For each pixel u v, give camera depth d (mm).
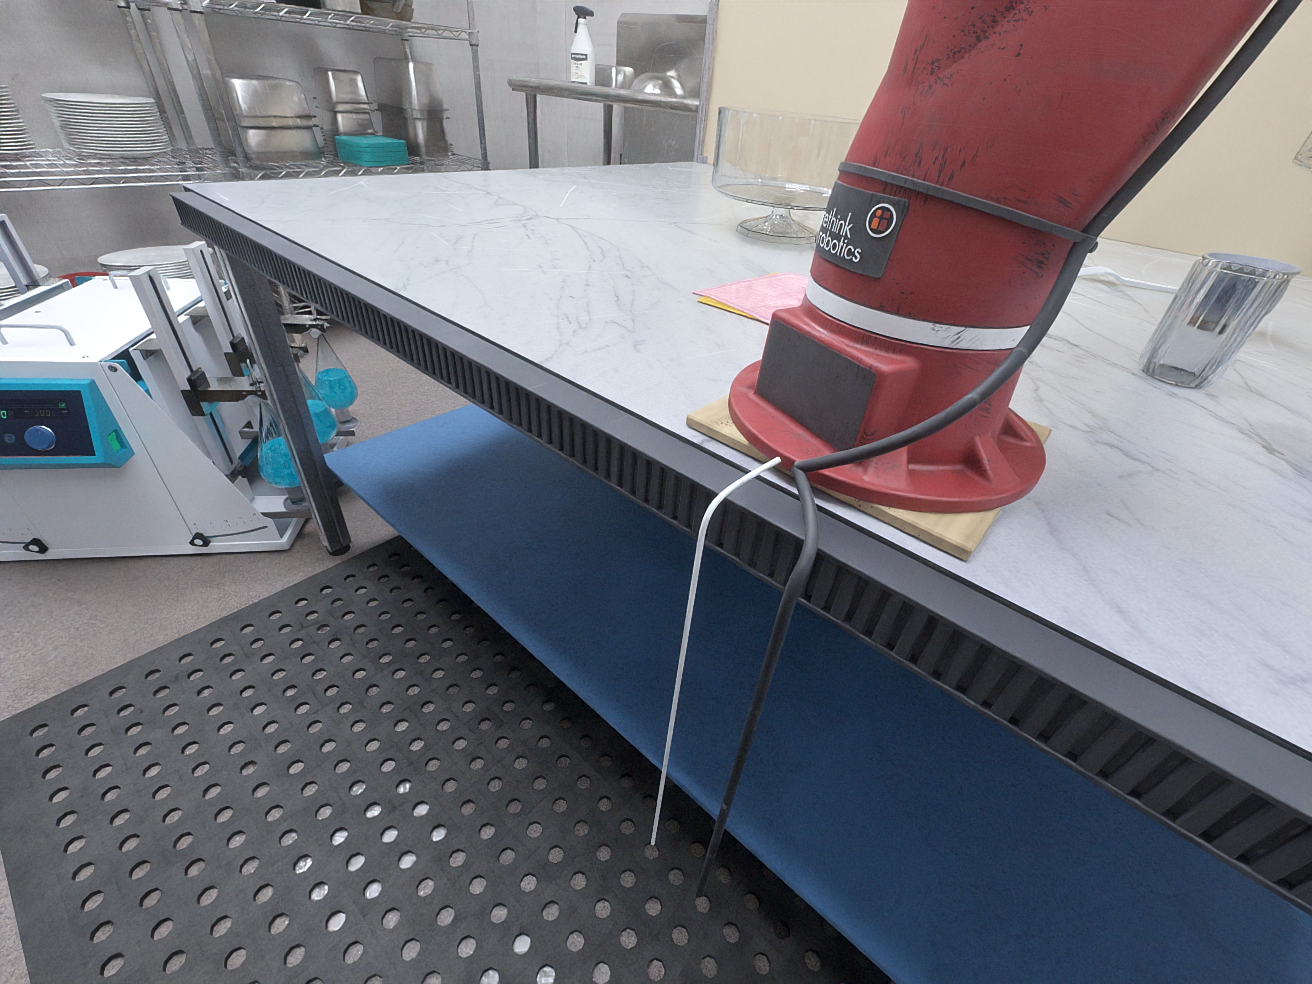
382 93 2268
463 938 759
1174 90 234
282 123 1905
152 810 850
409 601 1225
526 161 3055
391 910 779
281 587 1228
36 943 720
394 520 1077
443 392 2001
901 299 293
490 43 2660
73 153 1857
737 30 1485
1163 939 622
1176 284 879
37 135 1786
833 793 723
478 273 635
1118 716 235
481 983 727
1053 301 252
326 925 759
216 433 1174
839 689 851
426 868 817
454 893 796
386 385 2009
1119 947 613
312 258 640
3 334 1068
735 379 415
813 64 1400
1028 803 733
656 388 436
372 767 926
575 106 2828
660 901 809
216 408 1177
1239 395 523
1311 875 215
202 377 1117
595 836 870
